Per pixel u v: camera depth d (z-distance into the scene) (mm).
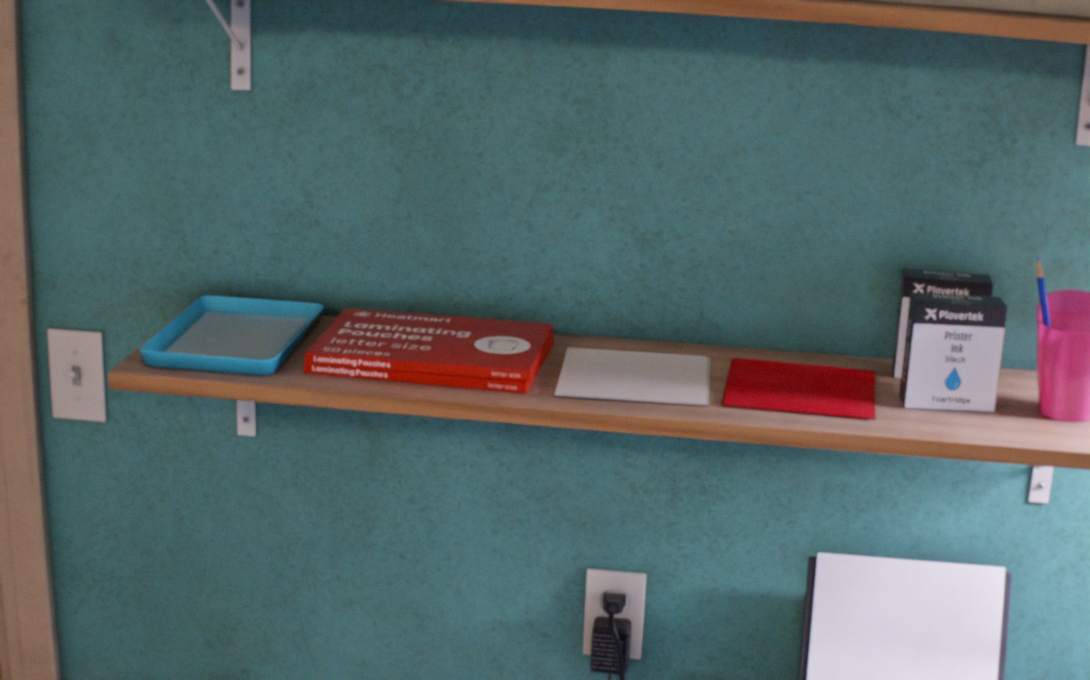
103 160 1928
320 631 2090
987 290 1772
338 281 1938
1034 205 1803
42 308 1999
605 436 1956
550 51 1821
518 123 1851
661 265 1881
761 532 1968
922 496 1928
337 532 2042
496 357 1756
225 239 1940
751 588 1993
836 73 1787
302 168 1900
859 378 1802
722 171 1838
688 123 1826
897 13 1516
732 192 1844
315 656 2102
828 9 1523
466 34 1827
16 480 2064
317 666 2107
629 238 1876
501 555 2022
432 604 2056
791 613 1997
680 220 1862
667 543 1989
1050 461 1633
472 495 2002
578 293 1905
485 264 1908
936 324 1697
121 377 1736
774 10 1530
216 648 2119
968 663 1896
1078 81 1754
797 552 1971
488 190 1880
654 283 1889
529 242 1893
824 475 1935
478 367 1726
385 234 1912
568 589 2025
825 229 1844
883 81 1783
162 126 1906
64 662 2159
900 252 1840
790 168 1827
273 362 1738
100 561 2101
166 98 1894
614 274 1892
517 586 2033
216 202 1926
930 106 1785
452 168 1877
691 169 1842
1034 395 1781
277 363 1752
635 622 2022
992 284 1769
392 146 1878
